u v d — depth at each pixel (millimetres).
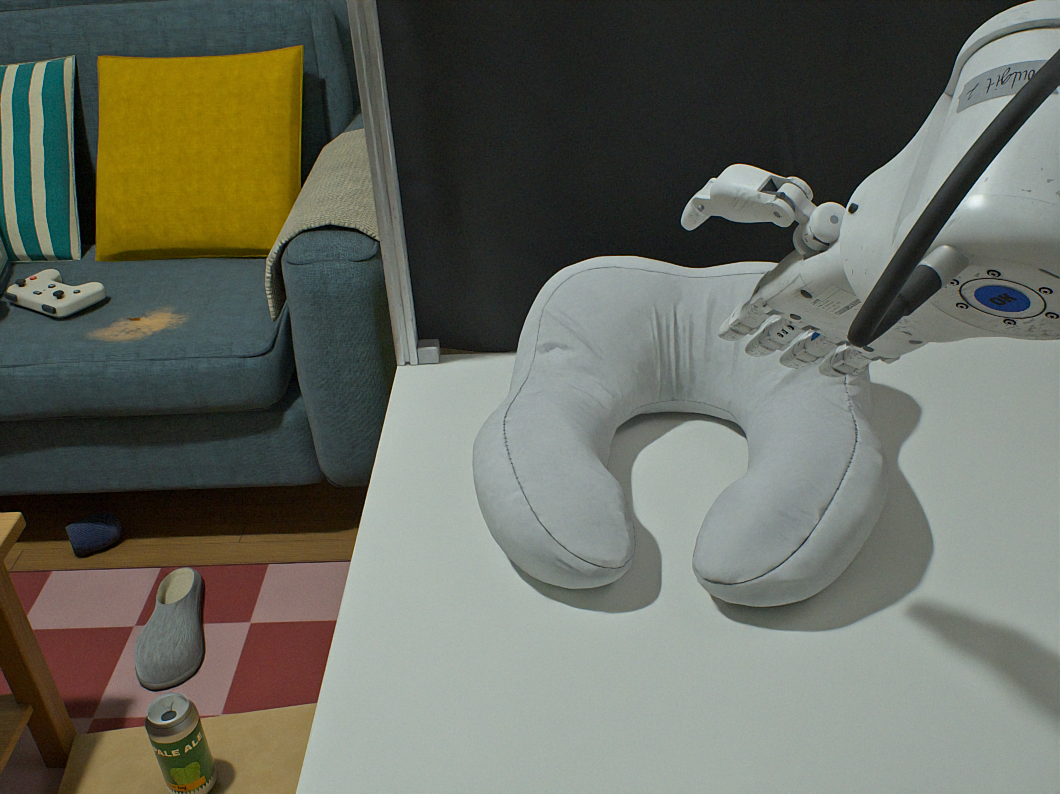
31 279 1877
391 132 889
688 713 635
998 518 770
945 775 589
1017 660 656
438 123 895
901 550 747
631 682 658
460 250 957
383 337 1688
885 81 888
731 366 848
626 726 629
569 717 637
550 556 700
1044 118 336
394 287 954
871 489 701
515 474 732
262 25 2004
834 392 804
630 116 893
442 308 998
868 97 895
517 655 681
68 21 2009
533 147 912
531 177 926
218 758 1496
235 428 1798
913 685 644
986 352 965
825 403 789
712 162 909
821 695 641
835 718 626
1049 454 831
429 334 1018
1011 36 356
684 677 659
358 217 1649
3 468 1849
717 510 714
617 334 857
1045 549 740
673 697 646
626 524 718
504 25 854
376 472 857
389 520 804
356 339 1659
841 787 586
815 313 507
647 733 624
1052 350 962
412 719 642
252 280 1899
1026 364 944
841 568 692
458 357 1006
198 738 1392
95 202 2155
